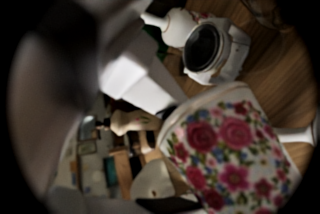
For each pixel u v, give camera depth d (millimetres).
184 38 128
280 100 82
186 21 114
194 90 187
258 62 97
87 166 2093
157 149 351
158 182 292
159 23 122
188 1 173
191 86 193
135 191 287
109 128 251
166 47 1030
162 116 64
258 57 96
